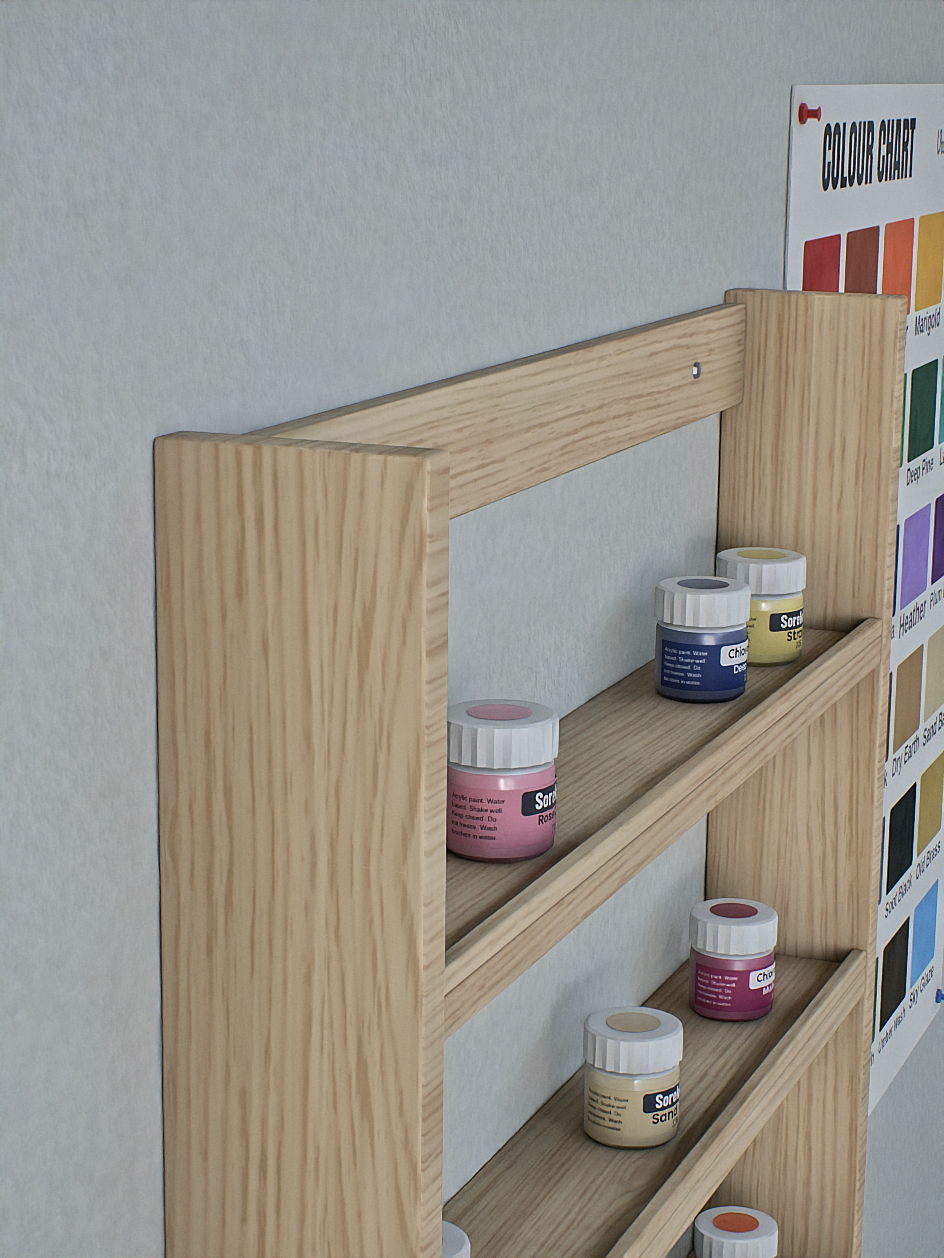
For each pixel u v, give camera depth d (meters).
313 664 0.605
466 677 0.812
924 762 1.478
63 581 0.580
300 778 0.612
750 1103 0.909
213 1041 0.636
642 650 0.977
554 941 0.697
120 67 0.582
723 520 1.049
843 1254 1.092
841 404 1.021
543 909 0.687
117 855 0.614
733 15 1.009
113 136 0.582
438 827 0.609
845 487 1.027
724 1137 0.880
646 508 0.965
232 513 0.605
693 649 0.913
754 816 1.069
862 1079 1.074
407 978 0.611
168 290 0.612
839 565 1.034
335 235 0.694
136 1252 0.642
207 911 0.629
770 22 1.057
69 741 0.589
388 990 0.614
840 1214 1.089
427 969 0.611
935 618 1.469
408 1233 0.625
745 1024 0.996
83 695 0.593
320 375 0.693
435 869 0.610
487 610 0.824
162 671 0.621
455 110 0.762
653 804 0.770
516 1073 0.890
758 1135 1.097
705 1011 1.000
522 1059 0.894
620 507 0.937
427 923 0.609
